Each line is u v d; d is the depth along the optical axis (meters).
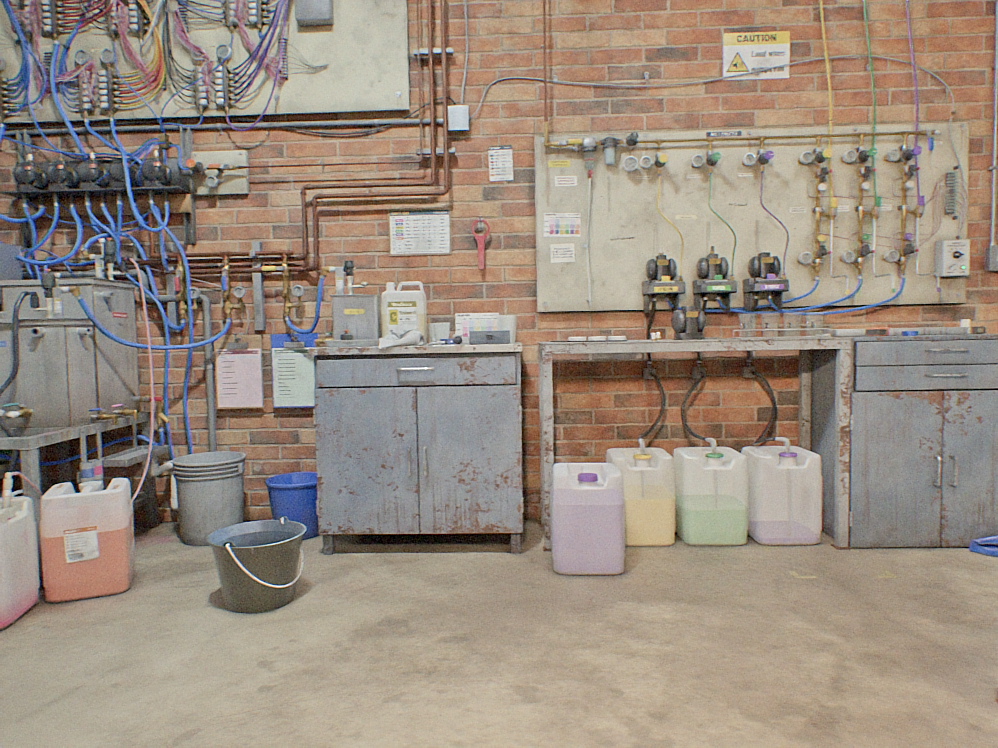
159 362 3.341
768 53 3.136
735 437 3.248
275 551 2.240
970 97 3.114
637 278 3.178
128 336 3.187
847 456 2.762
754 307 3.117
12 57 3.237
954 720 1.568
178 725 1.610
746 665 1.842
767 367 3.222
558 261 3.188
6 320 2.723
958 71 3.109
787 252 3.143
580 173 3.161
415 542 2.985
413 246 3.251
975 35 3.097
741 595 2.324
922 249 3.118
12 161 3.313
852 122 3.141
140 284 3.071
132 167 3.179
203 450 3.358
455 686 1.763
